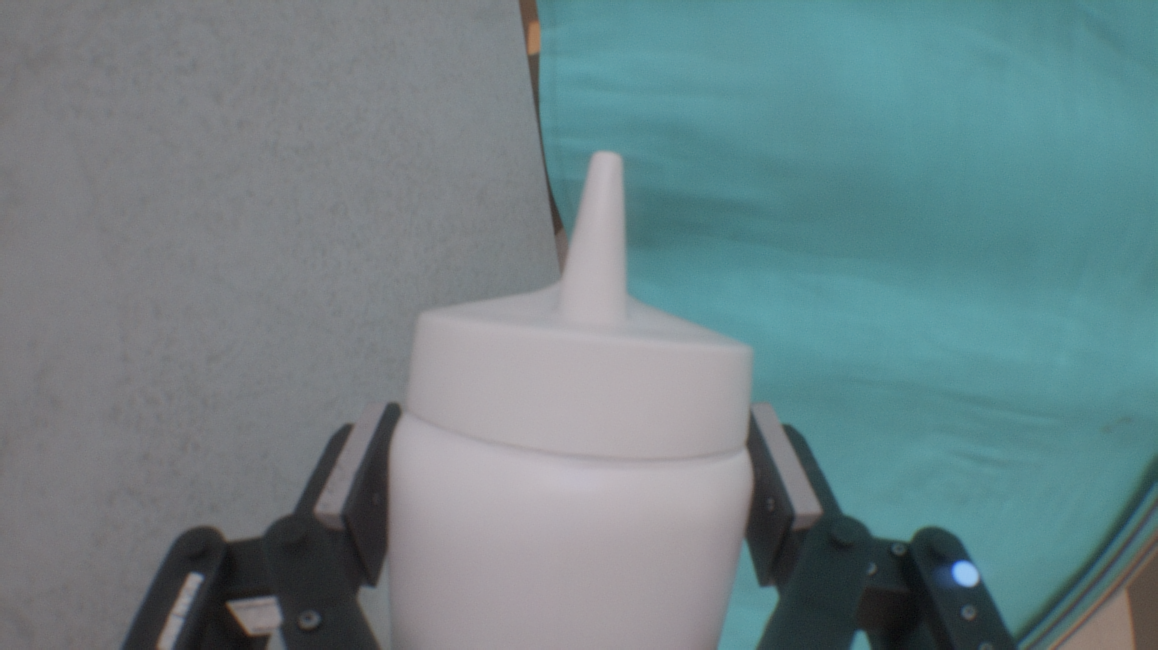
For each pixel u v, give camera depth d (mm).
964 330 307
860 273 322
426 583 83
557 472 77
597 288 83
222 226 134
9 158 66
